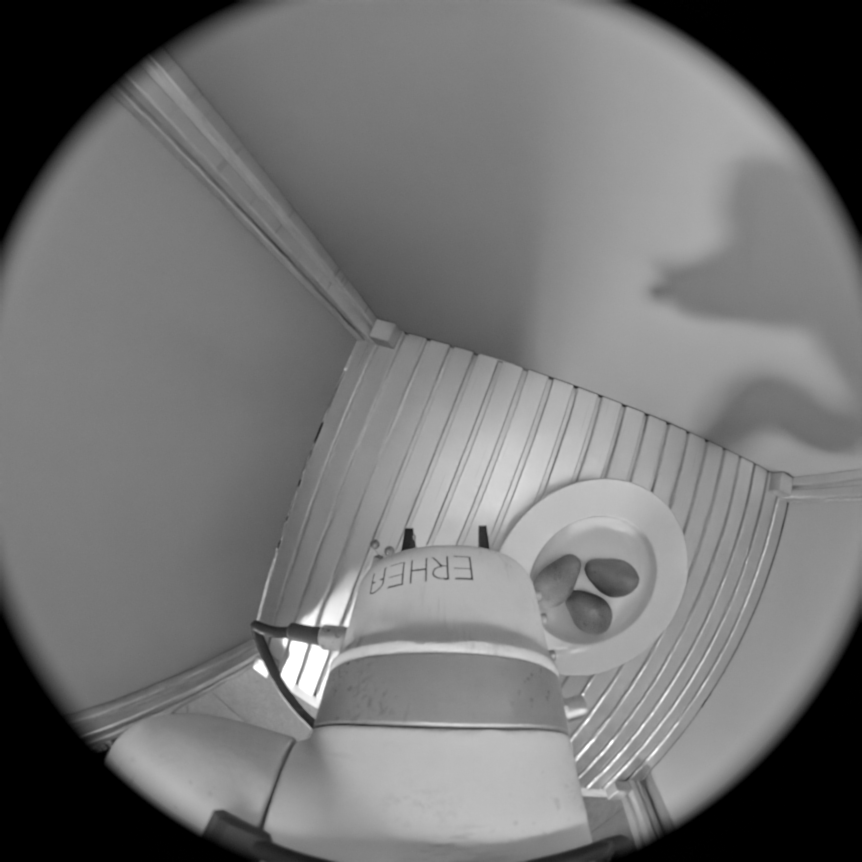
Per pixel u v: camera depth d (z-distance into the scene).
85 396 0.171
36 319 0.104
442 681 0.059
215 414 0.337
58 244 0.098
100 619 0.194
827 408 0.164
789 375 0.180
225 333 0.312
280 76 0.111
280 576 0.536
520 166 0.160
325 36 0.081
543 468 0.479
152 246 0.185
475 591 0.099
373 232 0.296
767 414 0.256
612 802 0.764
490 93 0.112
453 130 0.147
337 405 0.569
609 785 0.311
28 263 0.078
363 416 0.555
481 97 0.116
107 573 0.211
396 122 0.150
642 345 0.296
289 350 0.426
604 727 0.361
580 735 0.368
